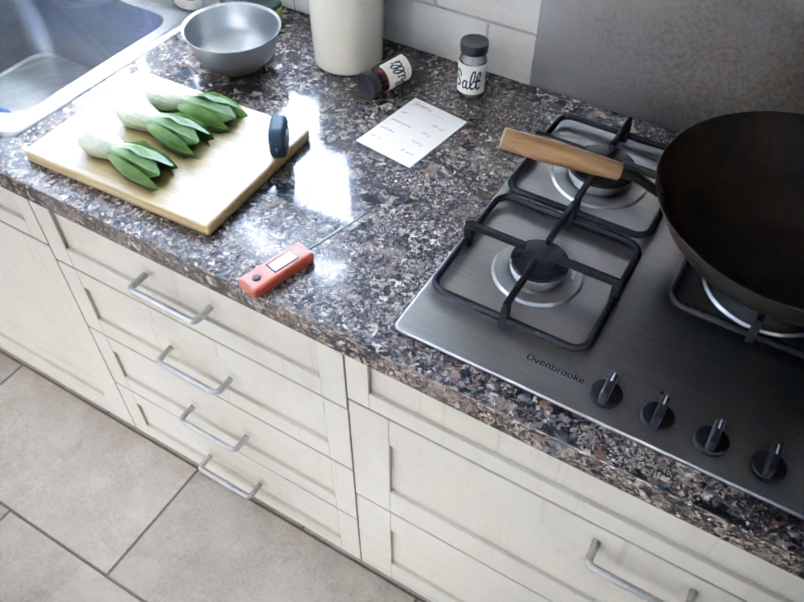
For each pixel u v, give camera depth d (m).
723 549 0.871
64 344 1.614
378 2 1.231
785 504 0.778
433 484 1.145
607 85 1.212
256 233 1.042
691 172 0.979
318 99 1.253
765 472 0.785
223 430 1.453
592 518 0.961
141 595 1.619
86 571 1.651
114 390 1.621
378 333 0.928
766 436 0.831
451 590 1.393
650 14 1.103
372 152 1.162
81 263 1.267
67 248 1.263
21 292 1.538
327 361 1.049
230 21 1.335
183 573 1.651
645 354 0.904
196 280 1.025
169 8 1.440
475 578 1.298
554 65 1.238
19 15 1.615
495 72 1.306
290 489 1.462
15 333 1.745
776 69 1.062
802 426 0.840
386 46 1.363
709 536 0.868
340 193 1.099
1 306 1.666
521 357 0.899
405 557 1.403
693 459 0.811
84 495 1.769
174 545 1.692
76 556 1.673
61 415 1.912
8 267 1.481
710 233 0.964
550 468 0.947
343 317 0.945
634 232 1.018
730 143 0.997
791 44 1.031
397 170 1.134
